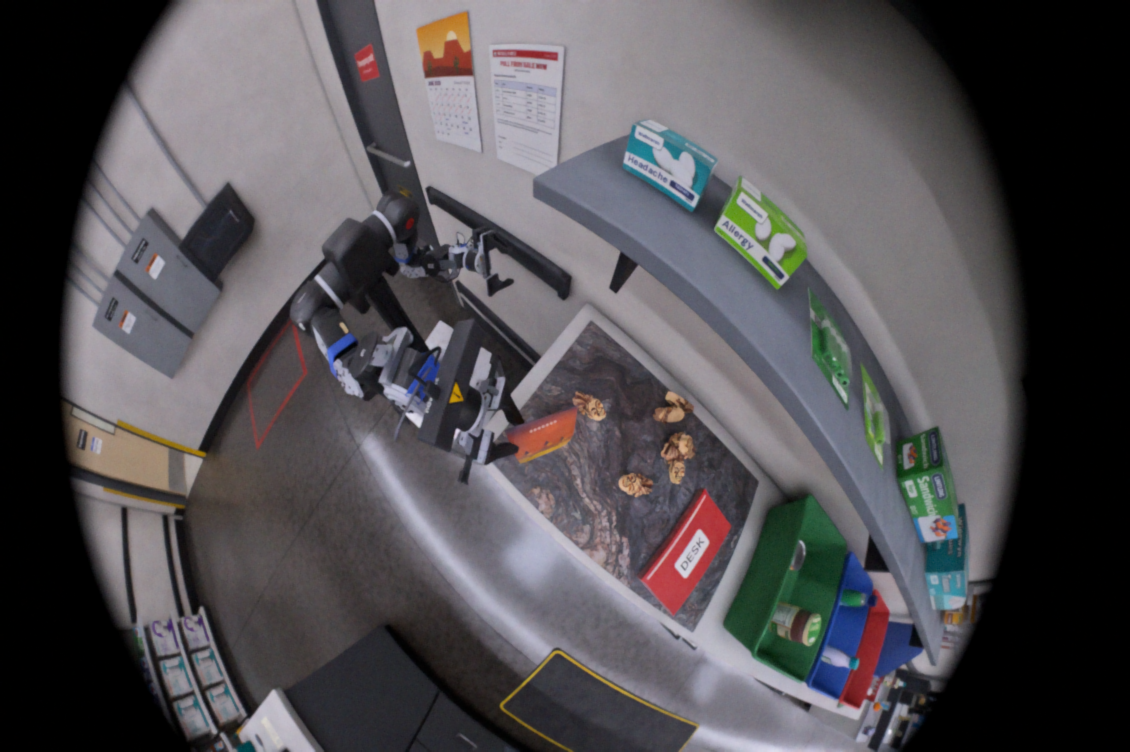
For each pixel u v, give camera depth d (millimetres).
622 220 186
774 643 293
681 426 584
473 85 410
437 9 265
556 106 356
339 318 376
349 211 1869
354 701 343
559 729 696
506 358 1658
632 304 601
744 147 205
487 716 726
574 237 593
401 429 1435
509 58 316
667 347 599
